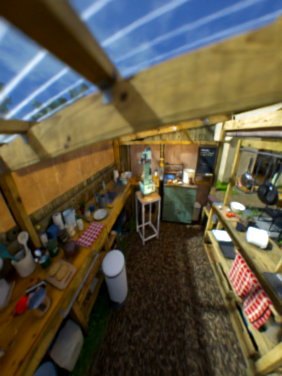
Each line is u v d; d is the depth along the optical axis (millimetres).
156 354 960
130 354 968
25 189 938
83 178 1790
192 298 1329
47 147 470
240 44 209
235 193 3673
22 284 751
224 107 255
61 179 1351
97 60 215
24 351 482
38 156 508
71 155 1500
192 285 1460
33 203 1012
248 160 3753
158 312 1242
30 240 897
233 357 887
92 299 1191
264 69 210
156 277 1605
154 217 2775
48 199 1176
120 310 1277
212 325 1090
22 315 600
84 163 1796
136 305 1317
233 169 1459
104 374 868
